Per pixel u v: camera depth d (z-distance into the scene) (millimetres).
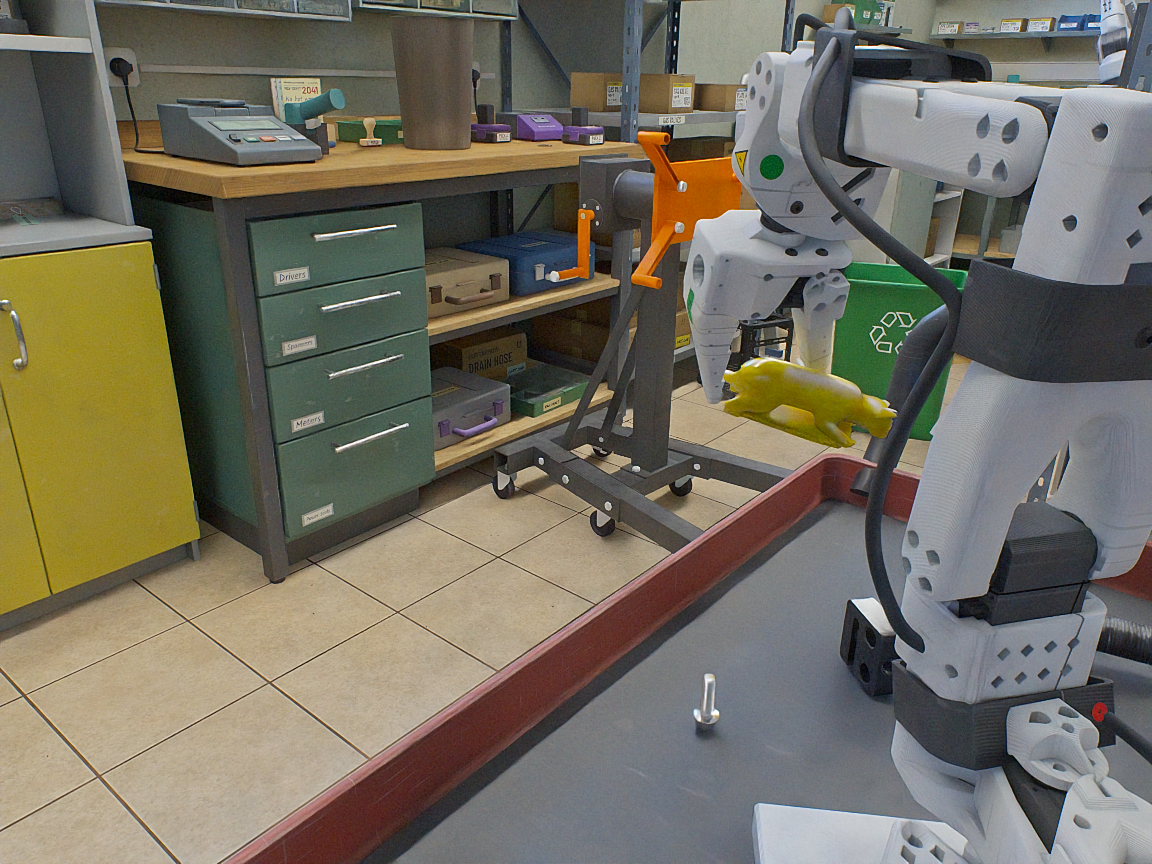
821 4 4312
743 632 451
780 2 4019
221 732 1509
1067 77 5031
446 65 2076
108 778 1411
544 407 2564
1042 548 252
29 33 1641
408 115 2152
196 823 1330
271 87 2249
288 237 1726
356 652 1717
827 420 434
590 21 3089
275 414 1805
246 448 1922
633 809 342
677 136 3666
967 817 288
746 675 419
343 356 1899
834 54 284
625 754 369
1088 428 250
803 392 433
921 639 274
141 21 1981
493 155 2082
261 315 1726
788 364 437
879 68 318
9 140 1823
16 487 1669
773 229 385
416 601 1886
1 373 1601
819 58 301
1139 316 217
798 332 442
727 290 390
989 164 232
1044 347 216
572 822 335
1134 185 199
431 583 1950
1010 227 5101
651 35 3340
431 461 2188
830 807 345
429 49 2051
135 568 1945
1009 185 228
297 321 1789
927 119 254
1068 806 235
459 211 2841
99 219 1823
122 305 1731
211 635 1762
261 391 1777
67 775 1417
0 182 1829
